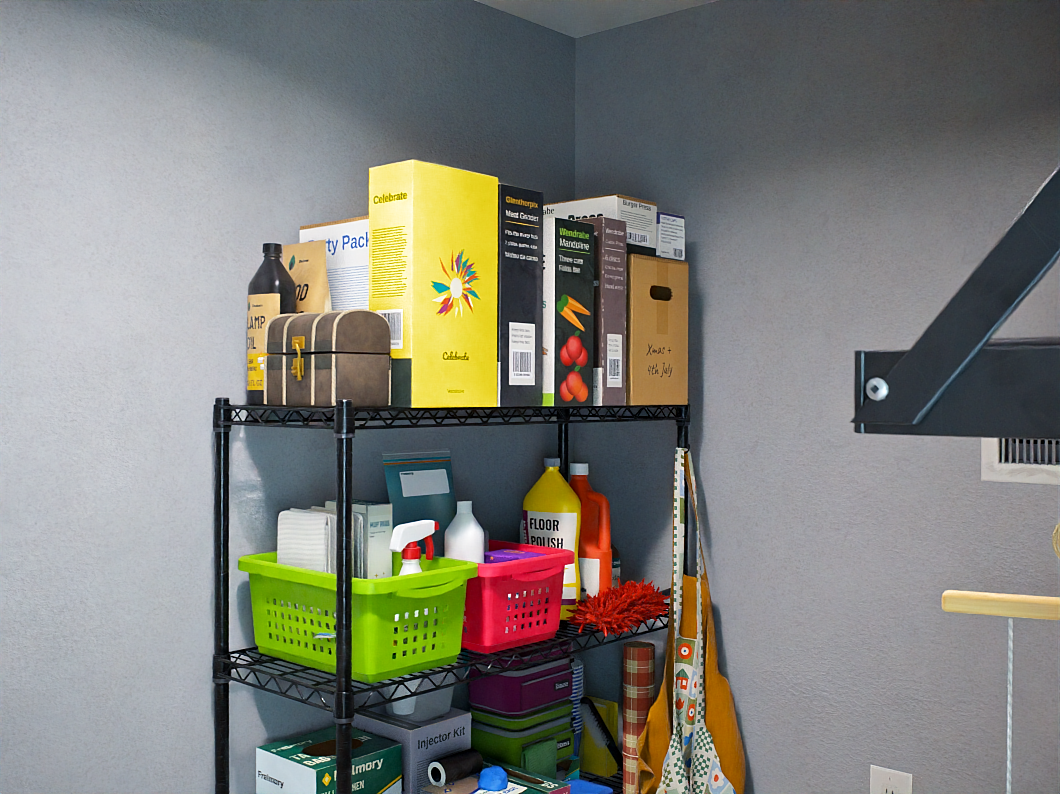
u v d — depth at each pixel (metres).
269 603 1.960
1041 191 0.349
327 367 1.779
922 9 2.196
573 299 2.102
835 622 2.320
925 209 2.193
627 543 2.684
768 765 2.424
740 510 2.474
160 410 1.946
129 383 1.902
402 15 2.363
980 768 2.116
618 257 2.218
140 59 1.913
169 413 1.959
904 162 2.222
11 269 1.750
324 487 2.215
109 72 1.870
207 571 2.017
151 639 1.934
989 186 2.109
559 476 2.340
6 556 1.745
